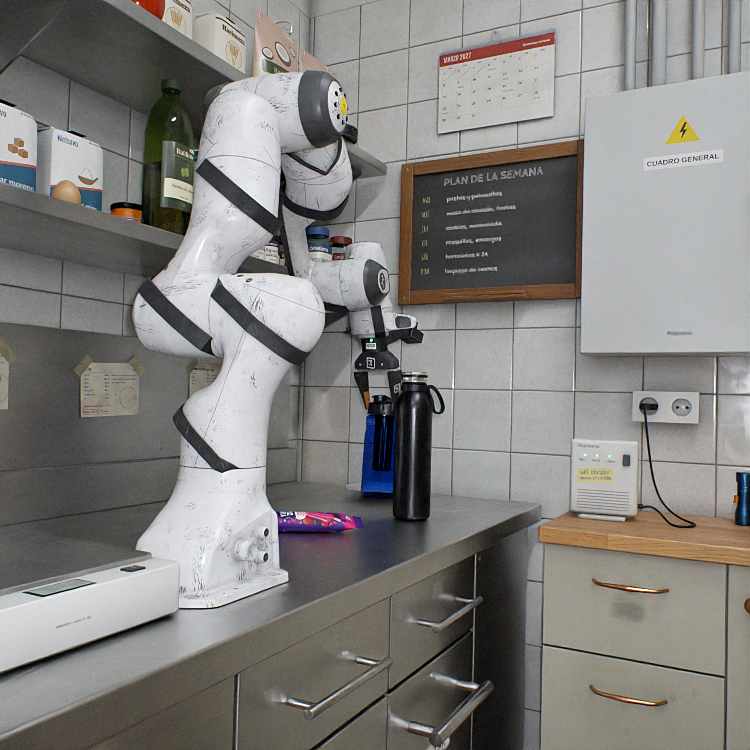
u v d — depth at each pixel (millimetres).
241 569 877
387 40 1977
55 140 1199
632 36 1638
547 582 1398
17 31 1134
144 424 1547
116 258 1330
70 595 649
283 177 1958
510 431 1779
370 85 1997
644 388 1637
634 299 1538
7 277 1269
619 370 1664
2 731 500
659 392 1584
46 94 1334
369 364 1481
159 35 1197
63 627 643
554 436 1727
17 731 505
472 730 1388
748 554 1219
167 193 1264
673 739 1285
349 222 2014
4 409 1262
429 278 1881
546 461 1733
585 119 1600
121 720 586
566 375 1720
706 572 1270
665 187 1517
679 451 1598
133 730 637
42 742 522
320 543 1167
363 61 2011
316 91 998
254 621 757
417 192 1906
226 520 866
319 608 847
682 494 1593
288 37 1767
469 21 1868
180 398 1642
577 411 1704
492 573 1481
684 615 1284
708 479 1570
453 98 1872
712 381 1573
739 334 1443
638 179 1543
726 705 1266
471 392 1828
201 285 918
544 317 1749
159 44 1227
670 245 1509
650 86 1655
